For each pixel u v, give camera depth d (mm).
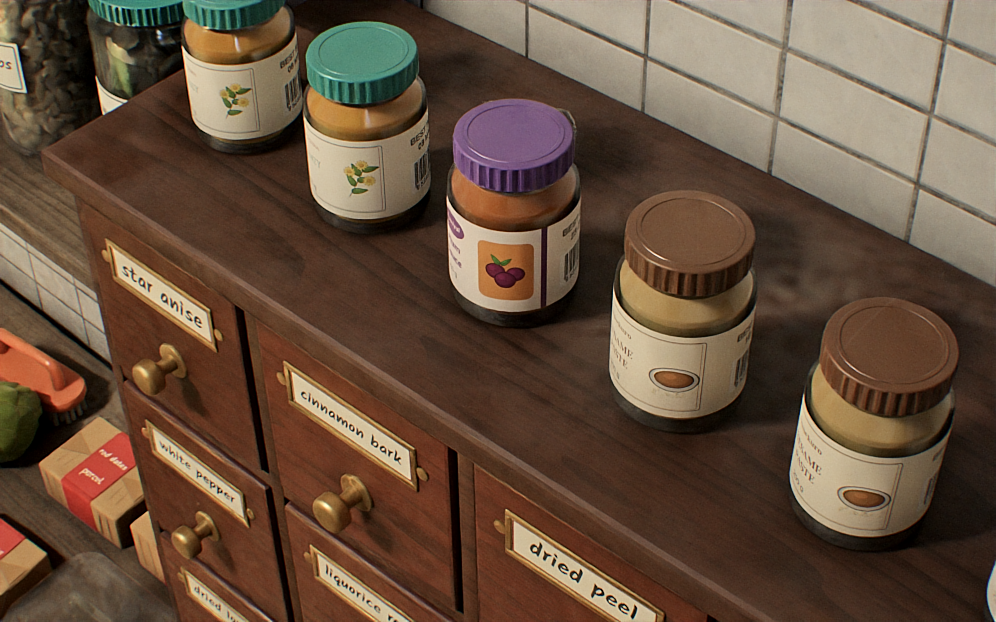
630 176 954
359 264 894
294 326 862
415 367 832
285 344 898
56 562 1618
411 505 895
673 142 980
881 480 700
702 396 777
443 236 912
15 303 1923
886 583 723
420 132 886
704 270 729
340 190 892
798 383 822
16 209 1194
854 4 867
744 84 956
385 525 931
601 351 841
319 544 1010
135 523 1577
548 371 830
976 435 793
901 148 897
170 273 954
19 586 1562
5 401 1677
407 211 929
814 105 926
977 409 807
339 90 851
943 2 824
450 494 861
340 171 882
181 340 992
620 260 896
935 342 692
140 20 1060
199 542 1107
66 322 1905
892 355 686
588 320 859
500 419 804
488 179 793
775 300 871
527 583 852
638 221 755
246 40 923
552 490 772
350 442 903
